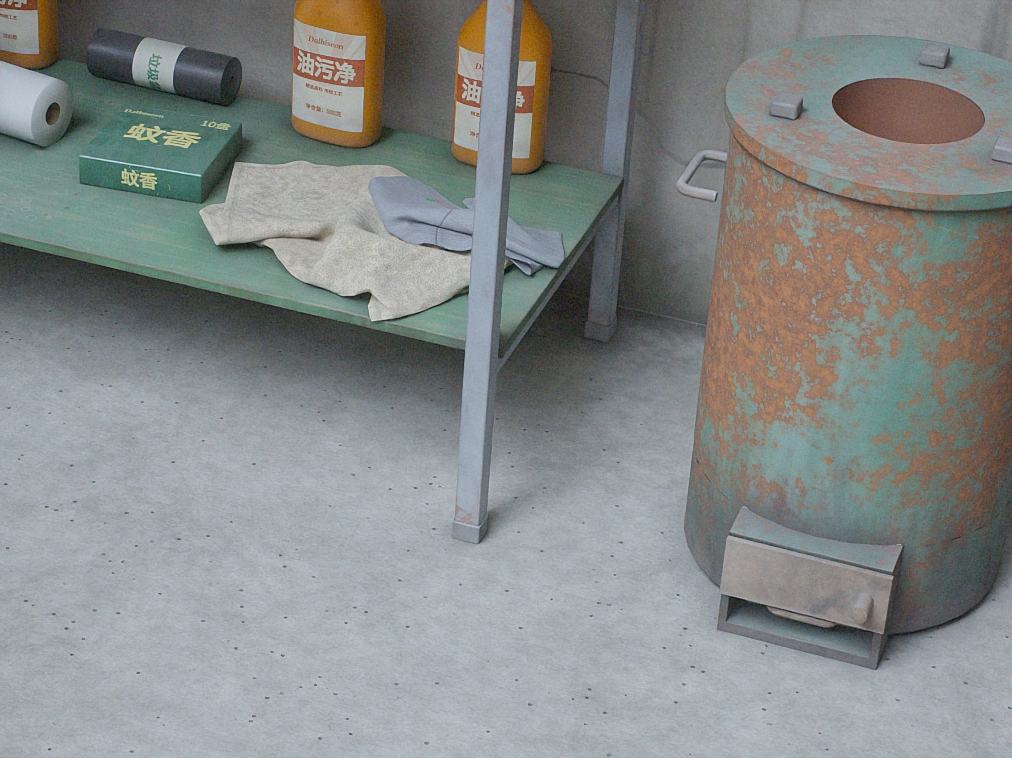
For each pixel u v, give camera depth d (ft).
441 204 8.372
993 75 7.577
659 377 8.933
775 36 8.620
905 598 7.639
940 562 7.613
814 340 7.235
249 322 9.078
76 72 9.194
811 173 6.983
